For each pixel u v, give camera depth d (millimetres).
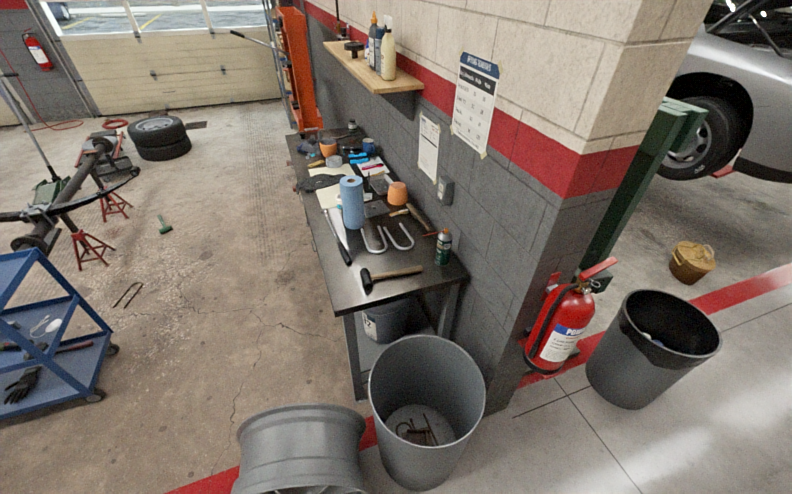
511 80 1007
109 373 2073
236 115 5533
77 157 4347
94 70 5066
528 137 991
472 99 1218
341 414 1426
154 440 1784
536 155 976
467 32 1161
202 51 5363
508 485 1632
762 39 2526
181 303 2497
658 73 753
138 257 2884
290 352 2186
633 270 2768
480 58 1122
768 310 2452
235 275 2720
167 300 2519
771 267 2797
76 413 1890
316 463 1240
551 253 1063
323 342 2243
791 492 1611
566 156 874
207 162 4243
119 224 3244
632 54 697
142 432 1814
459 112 1321
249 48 5546
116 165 3965
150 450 1748
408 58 1664
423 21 1439
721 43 2288
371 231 1742
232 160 4286
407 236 1711
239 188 3759
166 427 1834
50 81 5023
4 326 1421
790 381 2037
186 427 1834
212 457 1723
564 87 834
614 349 1782
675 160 2700
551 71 861
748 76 2143
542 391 1988
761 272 2752
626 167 922
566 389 1998
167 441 1780
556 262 1107
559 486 1629
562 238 1032
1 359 1620
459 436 1708
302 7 4210
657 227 3216
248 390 1992
